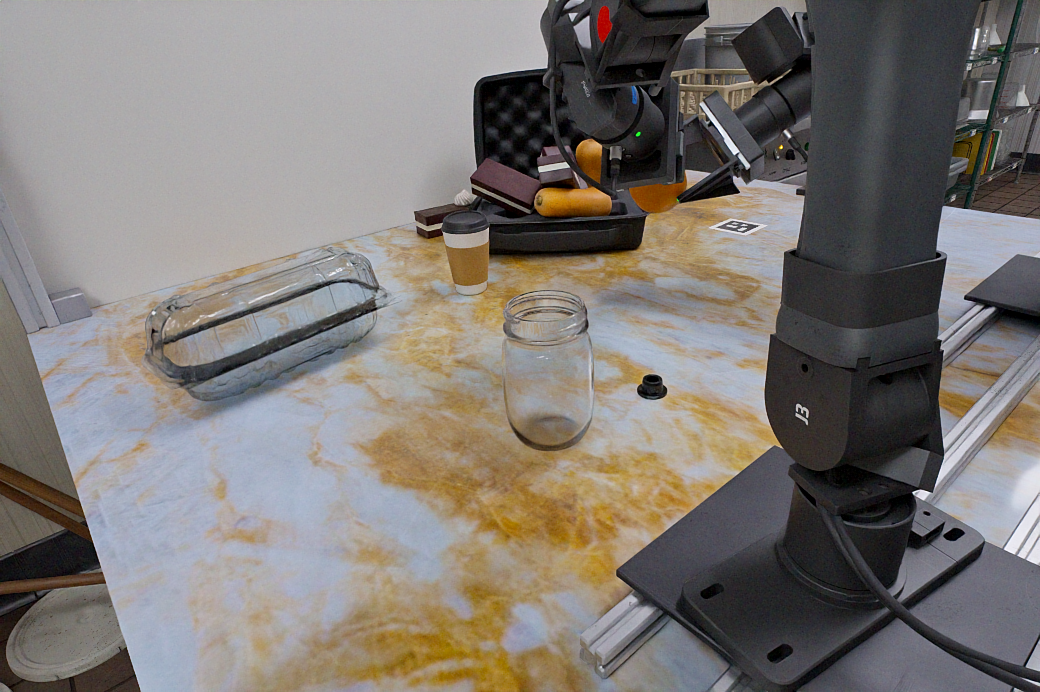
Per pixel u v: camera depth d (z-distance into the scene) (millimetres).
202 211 991
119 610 425
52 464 1504
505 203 1059
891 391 318
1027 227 995
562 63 555
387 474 538
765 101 733
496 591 420
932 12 252
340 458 563
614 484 509
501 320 805
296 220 1092
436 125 1210
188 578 447
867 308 292
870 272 287
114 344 813
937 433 335
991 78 3730
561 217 999
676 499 488
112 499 531
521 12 1254
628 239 998
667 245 1025
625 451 546
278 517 498
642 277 907
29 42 799
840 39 270
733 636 338
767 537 399
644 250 1011
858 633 335
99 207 902
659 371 665
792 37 703
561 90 1146
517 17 1251
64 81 834
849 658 333
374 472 542
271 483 537
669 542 414
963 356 654
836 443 319
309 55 1021
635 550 444
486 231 851
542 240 979
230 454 579
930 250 295
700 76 2537
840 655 332
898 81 260
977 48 3254
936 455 335
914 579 363
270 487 533
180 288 987
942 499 470
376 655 382
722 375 650
